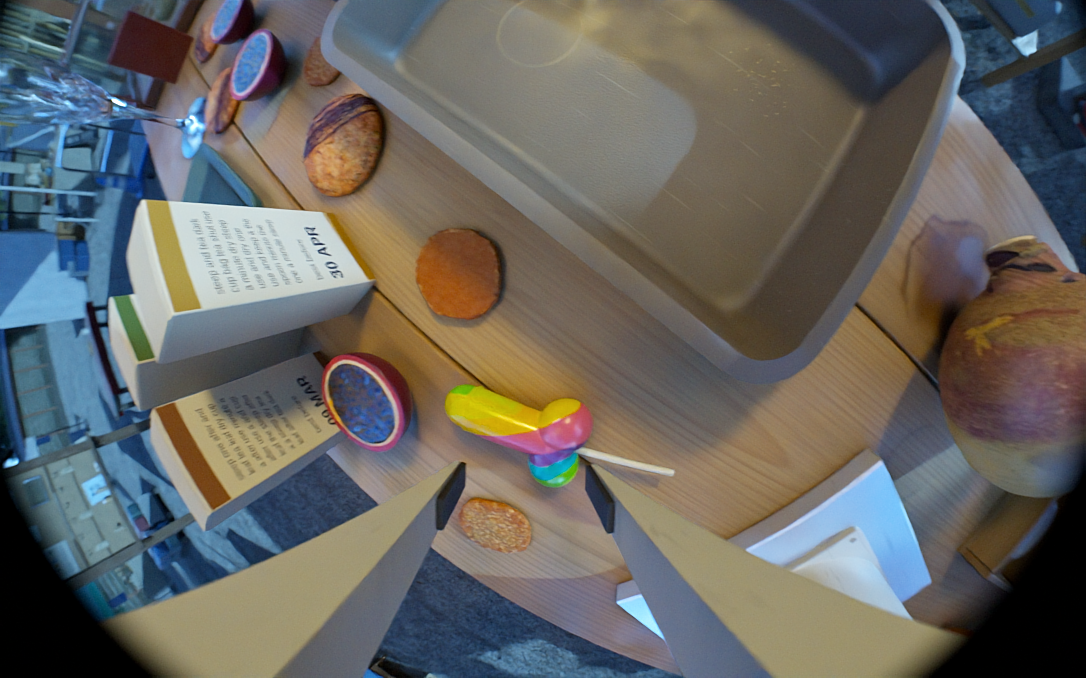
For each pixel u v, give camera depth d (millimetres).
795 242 138
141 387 97
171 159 287
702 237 153
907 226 127
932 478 111
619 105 162
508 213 179
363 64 144
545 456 146
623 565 161
